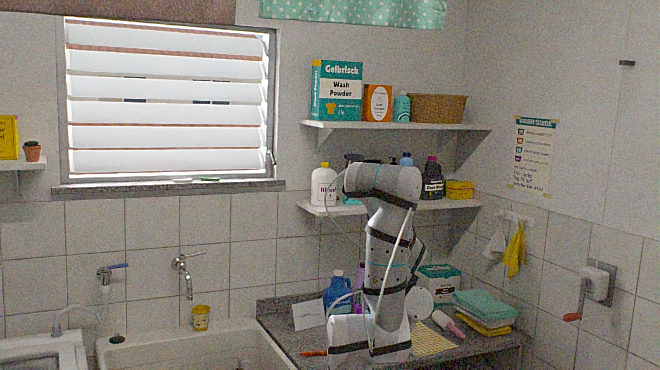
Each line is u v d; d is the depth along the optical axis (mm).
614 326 1978
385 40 2454
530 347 2332
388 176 1392
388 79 2494
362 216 2553
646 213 1863
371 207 1495
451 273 2608
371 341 1345
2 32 1840
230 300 2345
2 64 1856
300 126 2352
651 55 1829
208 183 2190
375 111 2335
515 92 2366
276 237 2386
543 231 2249
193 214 2214
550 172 2214
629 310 1924
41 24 1884
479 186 2585
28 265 1989
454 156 2726
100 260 2092
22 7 884
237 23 2164
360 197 1436
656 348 1842
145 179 2161
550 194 2216
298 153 2369
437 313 2389
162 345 2143
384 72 2479
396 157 2584
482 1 2525
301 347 2128
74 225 2032
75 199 2024
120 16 956
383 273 1394
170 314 2244
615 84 1948
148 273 2178
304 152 2380
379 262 1394
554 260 2205
